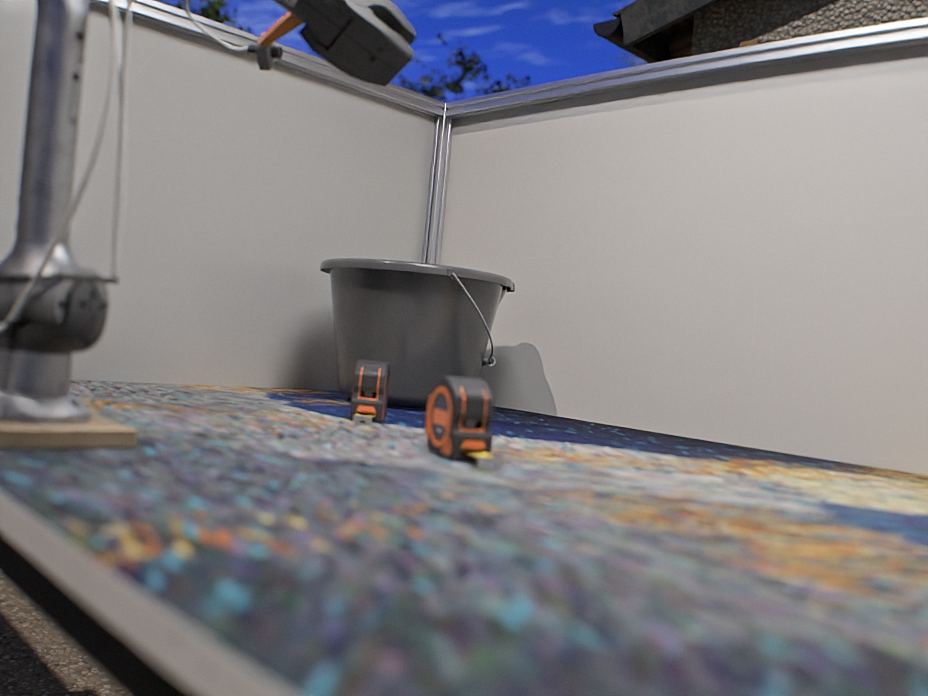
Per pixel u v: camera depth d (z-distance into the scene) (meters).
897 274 1.169
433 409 0.903
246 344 1.578
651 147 1.483
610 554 0.504
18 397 0.681
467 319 1.416
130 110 1.383
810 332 1.260
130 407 1.041
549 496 0.692
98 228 1.364
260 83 1.549
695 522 0.633
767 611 0.408
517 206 1.708
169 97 1.428
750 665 0.329
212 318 1.525
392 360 1.394
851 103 1.226
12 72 1.245
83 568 0.398
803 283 1.271
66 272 0.689
